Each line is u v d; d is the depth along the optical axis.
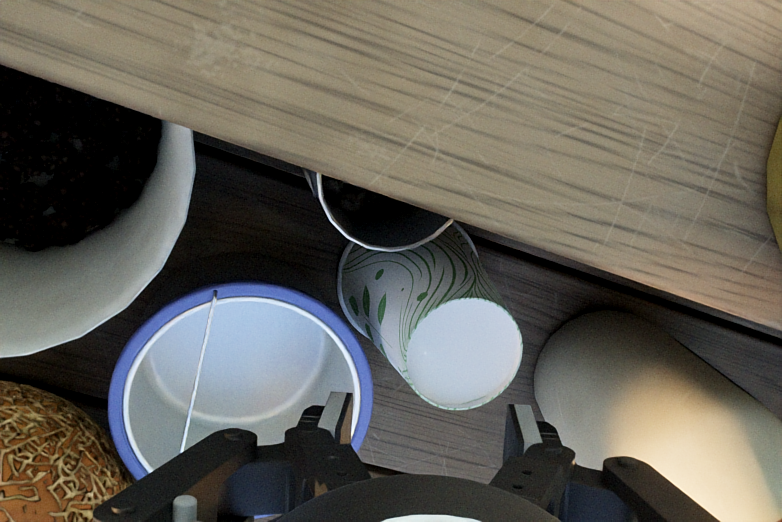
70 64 0.222
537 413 0.533
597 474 0.230
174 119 0.231
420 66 0.240
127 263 0.374
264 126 0.236
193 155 0.340
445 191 0.251
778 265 0.281
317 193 0.389
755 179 0.271
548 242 0.263
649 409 0.411
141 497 0.189
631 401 0.424
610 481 0.220
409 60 0.239
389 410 0.512
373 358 0.501
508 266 0.502
